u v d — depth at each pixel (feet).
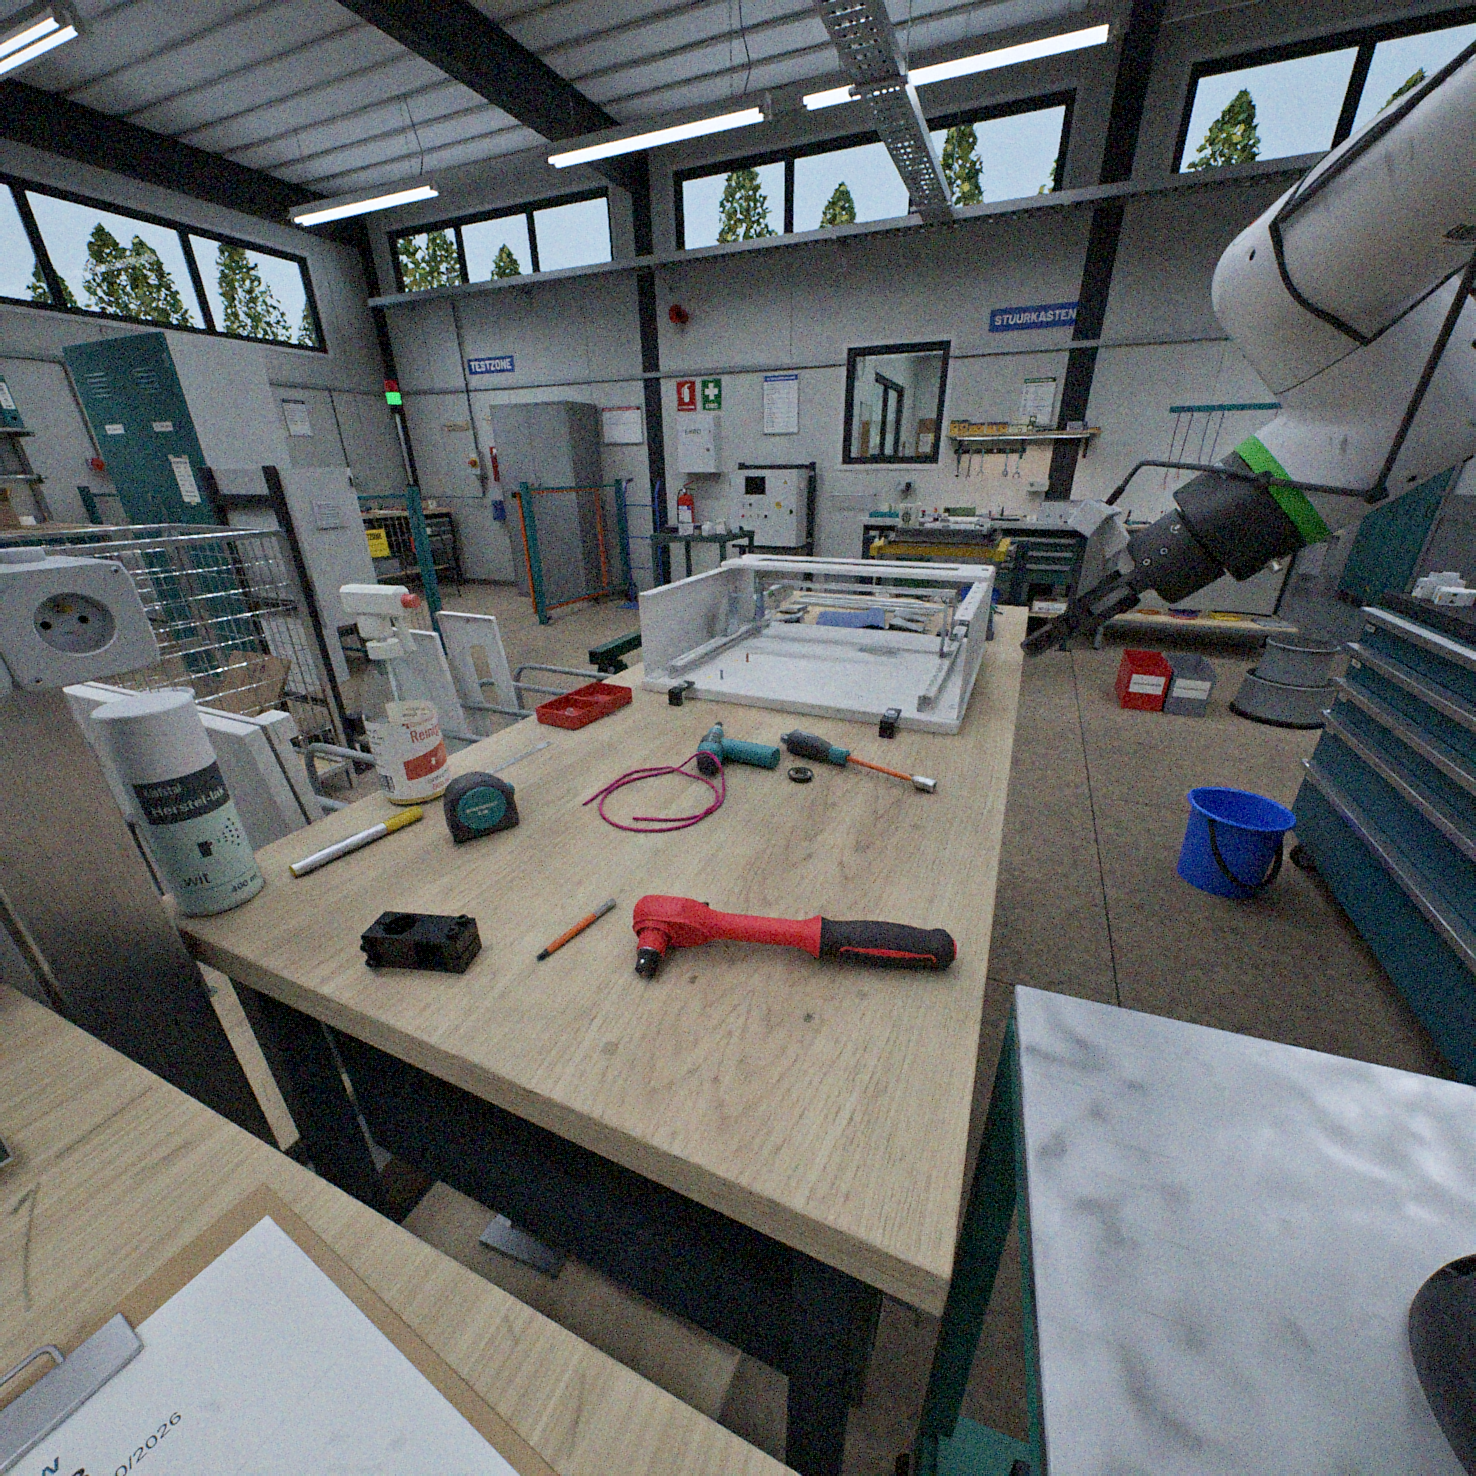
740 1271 1.801
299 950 1.778
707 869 2.122
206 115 14.830
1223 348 13.342
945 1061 1.431
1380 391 1.428
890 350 15.861
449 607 20.168
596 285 18.138
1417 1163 1.189
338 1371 0.888
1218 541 1.698
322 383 20.426
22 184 14.098
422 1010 1.578
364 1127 3.765
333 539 8.249
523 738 3.165
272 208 18.163
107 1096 1.295
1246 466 1.646
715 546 19.683
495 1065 1.430
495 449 21.558
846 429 16.963
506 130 15.736
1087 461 15.029
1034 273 14.125
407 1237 1.053
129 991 1.702
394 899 1.986
